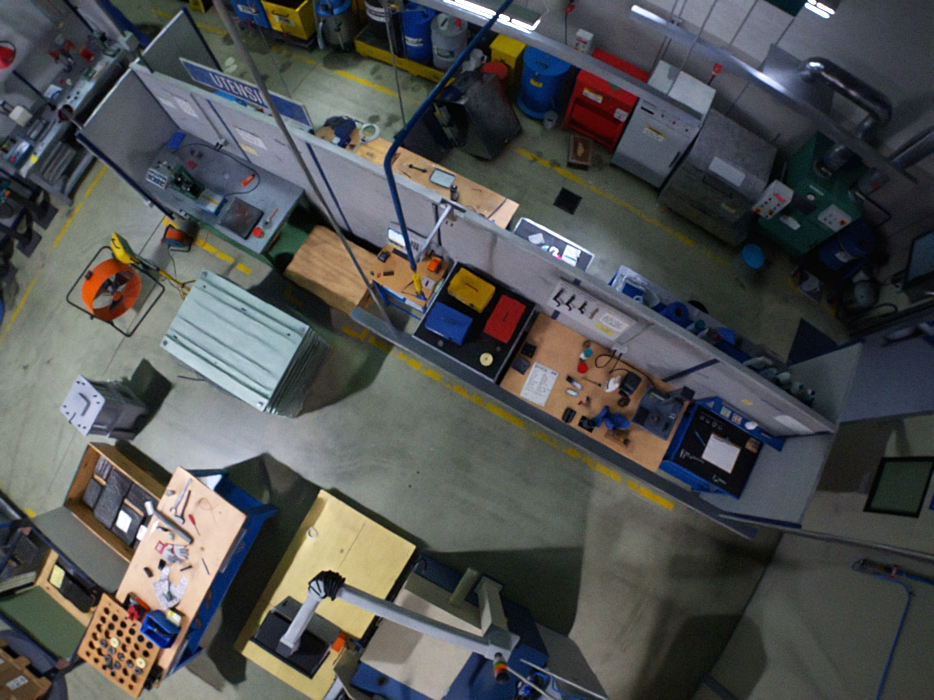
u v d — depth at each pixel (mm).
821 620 3380
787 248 5100
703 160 4349
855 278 5117
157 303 5224
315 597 2719
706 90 4217
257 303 4196
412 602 3327
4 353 5130
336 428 4954
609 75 2810
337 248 4857
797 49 3537
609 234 5326
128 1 6239
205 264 5303
